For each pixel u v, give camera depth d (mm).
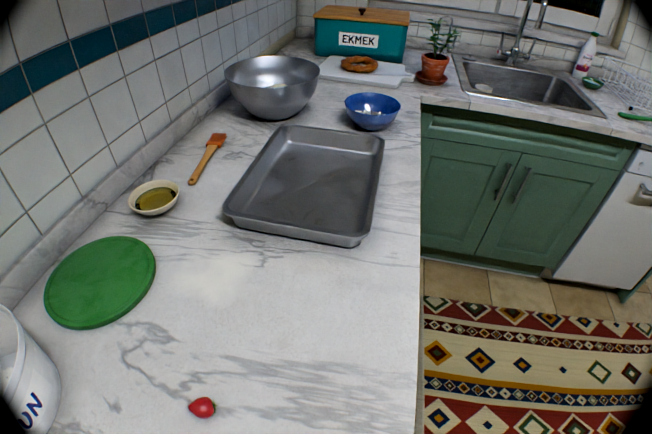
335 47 1315
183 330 431
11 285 425
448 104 1069
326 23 1261
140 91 656
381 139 744
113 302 446
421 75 1198
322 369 399
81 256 506
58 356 387
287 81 985
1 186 403
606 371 1223
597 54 1323
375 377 392
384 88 1101
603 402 1123
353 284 496
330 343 425
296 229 540
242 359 405
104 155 593
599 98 1173
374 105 918
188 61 797
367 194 653
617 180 1118
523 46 1398
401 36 1232
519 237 1403
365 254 542
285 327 440
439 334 1377
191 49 799
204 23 828
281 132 773
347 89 1084
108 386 366
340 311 461
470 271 1649
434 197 1372
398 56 1284
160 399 361
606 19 1264
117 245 528
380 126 836
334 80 1145
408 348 422
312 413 359
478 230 1430
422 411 1140
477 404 1157
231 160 744
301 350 417
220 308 459
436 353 1312
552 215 1291
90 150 558
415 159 768
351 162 745
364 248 552
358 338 431
